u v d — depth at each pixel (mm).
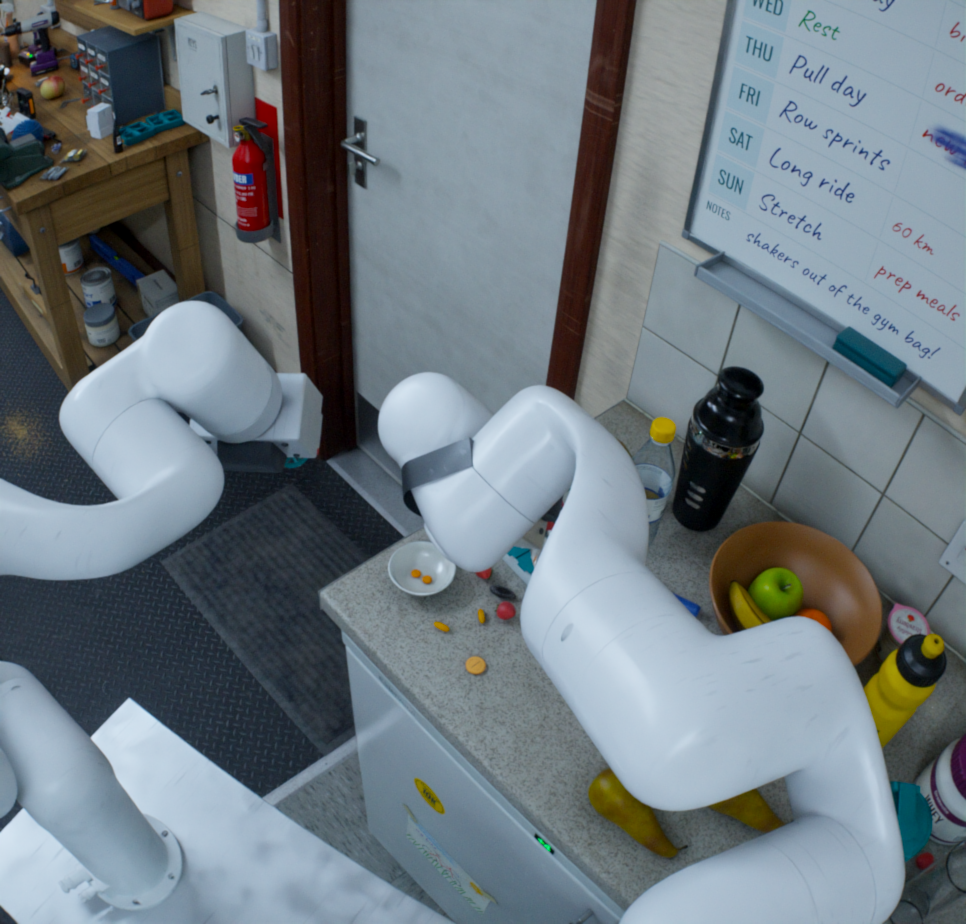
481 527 601
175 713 1959
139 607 2164
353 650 1181
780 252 1058
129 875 789
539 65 1362
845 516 1174
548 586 485
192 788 949
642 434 1380
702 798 390
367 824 1804
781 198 1015
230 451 732
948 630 1096
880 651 1079
